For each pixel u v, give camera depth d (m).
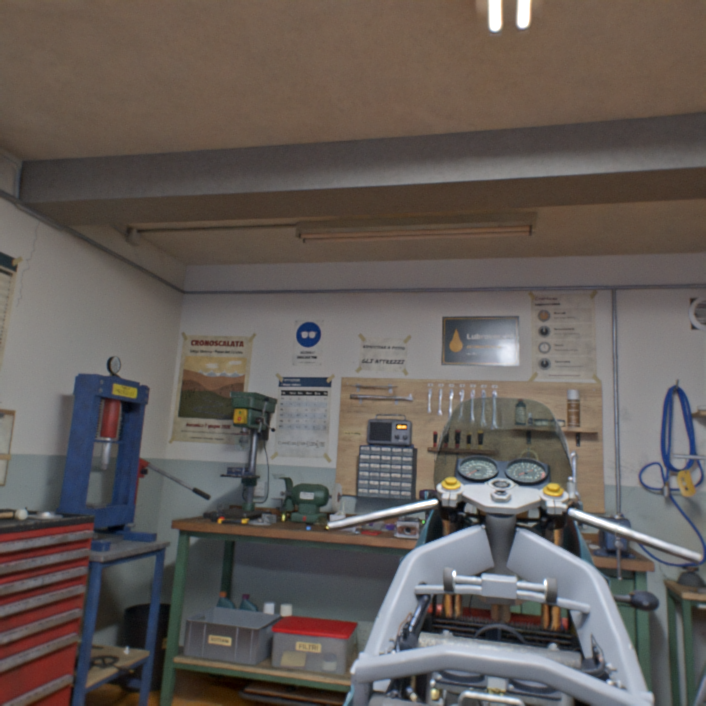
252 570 3.790
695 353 3.449
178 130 2.515
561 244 3.520
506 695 0.849
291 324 4.032
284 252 3.909
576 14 1.775
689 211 3.013
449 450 3.576
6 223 2.784
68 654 2.513
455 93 2.164
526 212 3.113
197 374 4.117
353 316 3.945
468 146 2.387
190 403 4.088
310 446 3.847
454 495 1.295
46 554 2.628
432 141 2.425
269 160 2.577
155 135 2.565
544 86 2.102
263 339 4.058
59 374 3.109
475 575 1.346
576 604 1.092
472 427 3.619
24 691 2.295
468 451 3.550
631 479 3.404
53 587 2.421
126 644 3.400
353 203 2.623
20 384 2.868
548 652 0.998
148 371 3.860
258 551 3.804
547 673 0.671
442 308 3.821
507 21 1.813
